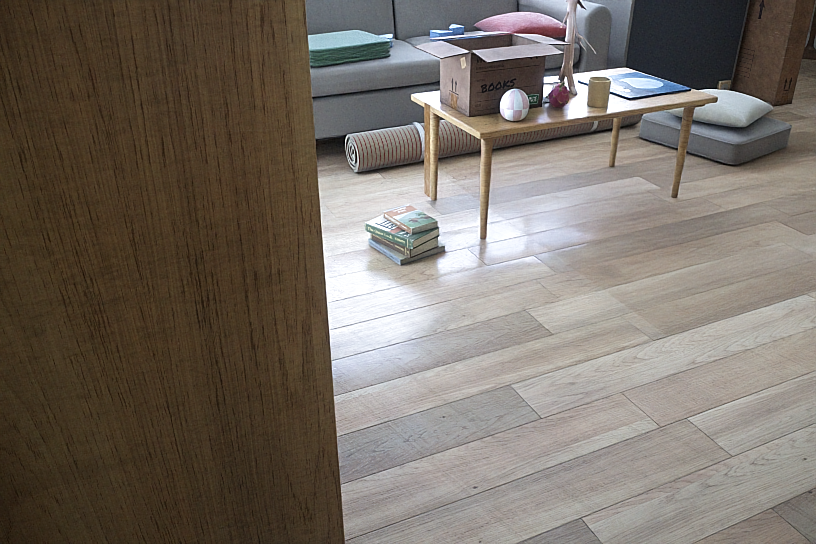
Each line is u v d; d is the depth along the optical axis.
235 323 0.573
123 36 0.452
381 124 3.457
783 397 1.848
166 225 0.515
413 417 1.795
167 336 0.553
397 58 3.406
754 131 3.399
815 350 2.030
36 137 0.455
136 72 0.464
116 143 0.477
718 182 3.156
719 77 4.295
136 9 0.448
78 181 0.477
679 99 2.744
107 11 0.442
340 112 3.345
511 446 1.700
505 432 1.743
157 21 0.456
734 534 1.463
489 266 2.489
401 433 1.744
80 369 0.535
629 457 1.663
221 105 0.495
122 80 0.462
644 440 1.713
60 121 0.457
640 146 3.586
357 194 3.067
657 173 3.257
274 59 0.497
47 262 0.491
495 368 1.971
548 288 2.352
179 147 0.496
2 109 0.441
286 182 0.540
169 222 0.515
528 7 4.100
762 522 1.489
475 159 3.436
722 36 4.160
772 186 3.112
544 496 1.561
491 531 1.478
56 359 0.524
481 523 1.497
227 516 0.655
